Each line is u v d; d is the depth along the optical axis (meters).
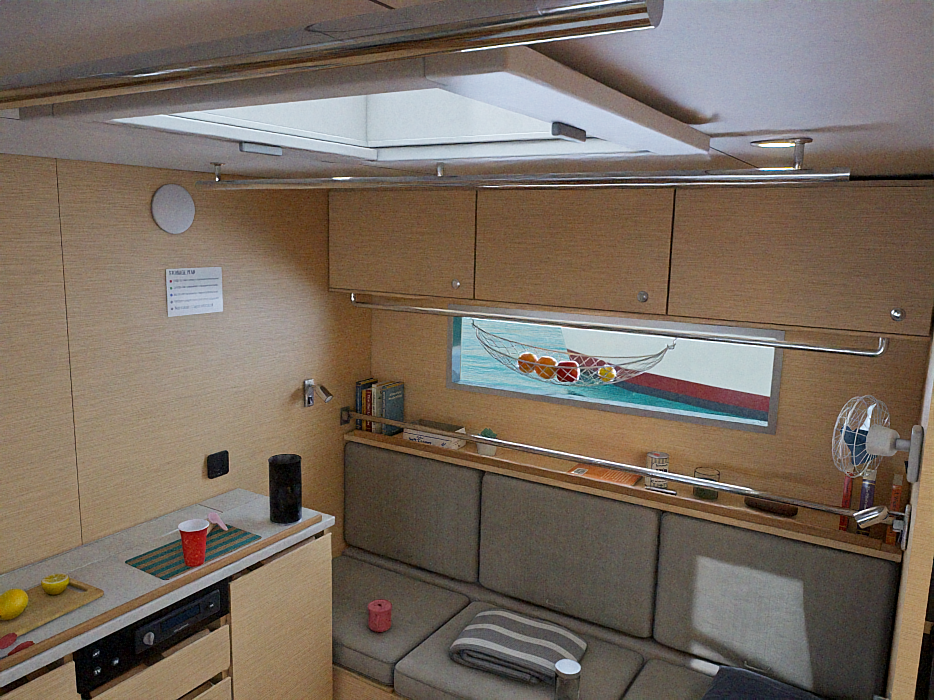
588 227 2.256
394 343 3.065
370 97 1.355
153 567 1.956
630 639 2.467
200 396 2.390
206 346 2.390
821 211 1.911
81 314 2.018
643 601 2.391
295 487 2.251
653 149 1.062
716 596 2.257
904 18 0.530
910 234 1.813
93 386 2.070
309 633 2.309
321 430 2.911
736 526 2.227
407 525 2.879
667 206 2.120
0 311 1.838
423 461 2.810
